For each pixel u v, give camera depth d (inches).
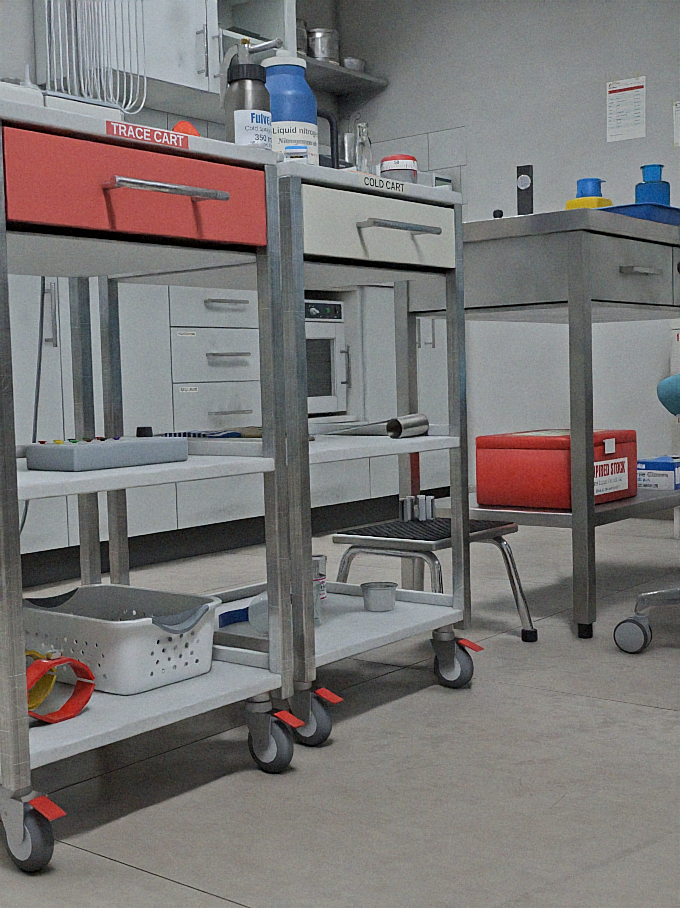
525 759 65.03
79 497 73.34
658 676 81.77
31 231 55.73
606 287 95.05
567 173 172.54
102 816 58.27
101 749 68.99
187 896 48.93
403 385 103.10
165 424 136.73
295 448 66.43
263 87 71.01
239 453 65.13
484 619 102.40
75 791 61.97
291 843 54.20
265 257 62.47
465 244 98.60
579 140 171.02
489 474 101.01
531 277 94.95
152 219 55.99
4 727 50.56
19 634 50.52
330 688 81.08
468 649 91.41
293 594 67.24
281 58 81.48
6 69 147.12
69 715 56.42
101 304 75.88
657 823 55.33
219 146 59.38
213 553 146.38
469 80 181.78
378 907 47.41
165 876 50.97
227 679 63.04
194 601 66.01
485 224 96.23
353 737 69.90
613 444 100.90
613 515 96.95
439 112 185.53
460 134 183.41
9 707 50.27
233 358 145.28
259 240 61.76
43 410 123.41
